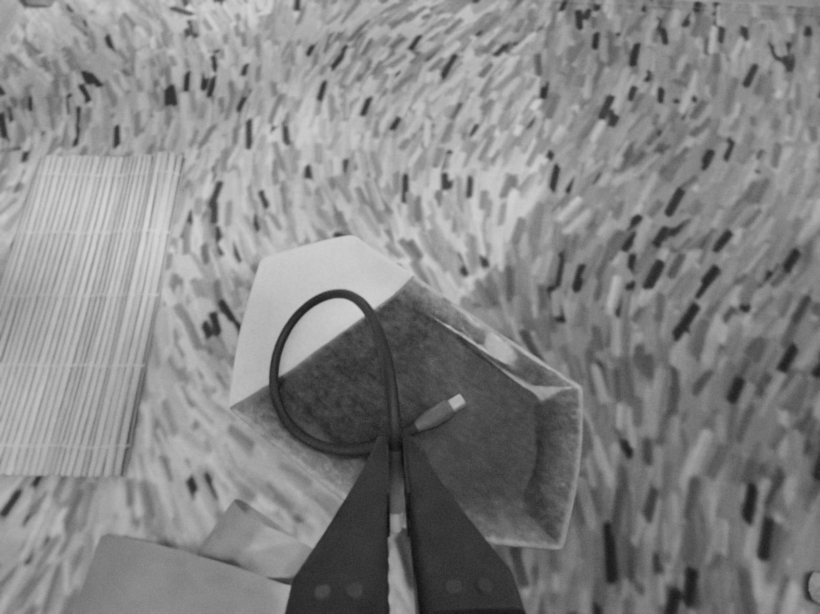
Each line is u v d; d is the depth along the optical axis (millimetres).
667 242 308
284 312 294
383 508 148
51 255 324
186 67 396
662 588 238
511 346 270
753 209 314
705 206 317
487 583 115
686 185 324
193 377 294
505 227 320
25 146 374
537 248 313
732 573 238
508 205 326
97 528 265
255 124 368
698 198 319
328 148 355
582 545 247
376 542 131
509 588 114
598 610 236
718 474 255
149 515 266
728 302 291
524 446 256
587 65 369
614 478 258
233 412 265
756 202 315
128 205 336
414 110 363
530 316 295
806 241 303
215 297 314
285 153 355
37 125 382
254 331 285
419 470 171
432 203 331
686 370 277
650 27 380
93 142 371
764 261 299
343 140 357
